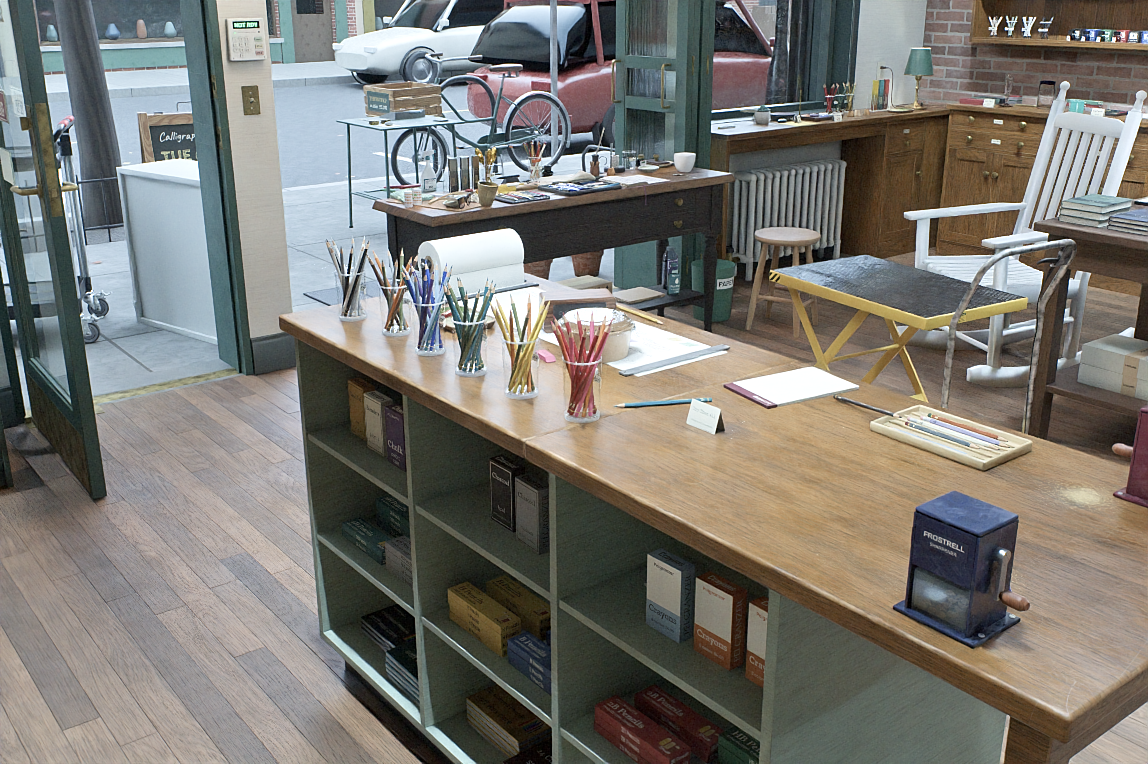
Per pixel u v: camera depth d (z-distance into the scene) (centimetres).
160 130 644.8
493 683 248.8
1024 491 162.8
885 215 678.6
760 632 162.6
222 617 303.1
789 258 683.7
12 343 427.4
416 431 219.2
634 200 489.5
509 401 198.5
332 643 271.7
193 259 527.5
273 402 457.8
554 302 234.0
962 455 171.6
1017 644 125.4
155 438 422.2
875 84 671.9
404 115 763.0
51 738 254.9
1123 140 450.7
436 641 235.8
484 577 239.4
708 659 171.8
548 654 209.0
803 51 702.4
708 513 156.5
